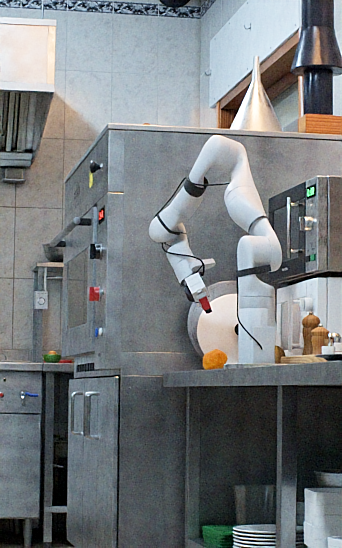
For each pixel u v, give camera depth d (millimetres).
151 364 4435
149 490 4400
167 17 7596
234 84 6674
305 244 3980
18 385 6523
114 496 4381
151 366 4435
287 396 3293
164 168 4498
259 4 6232
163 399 4433
